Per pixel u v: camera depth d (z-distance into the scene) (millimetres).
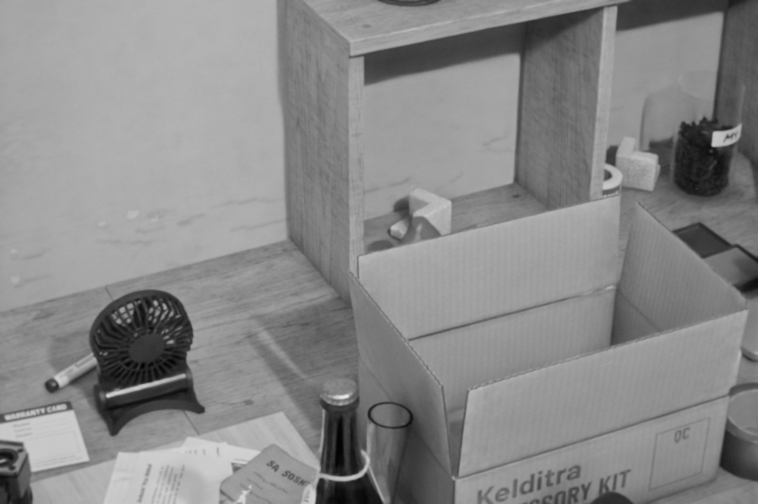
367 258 1622
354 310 1625
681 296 1664
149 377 1764
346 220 1886
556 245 1717
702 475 1656
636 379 1527
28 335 1887
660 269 1694
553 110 2066
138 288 1975
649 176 2171
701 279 1627
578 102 2005
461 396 1762
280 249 2054
